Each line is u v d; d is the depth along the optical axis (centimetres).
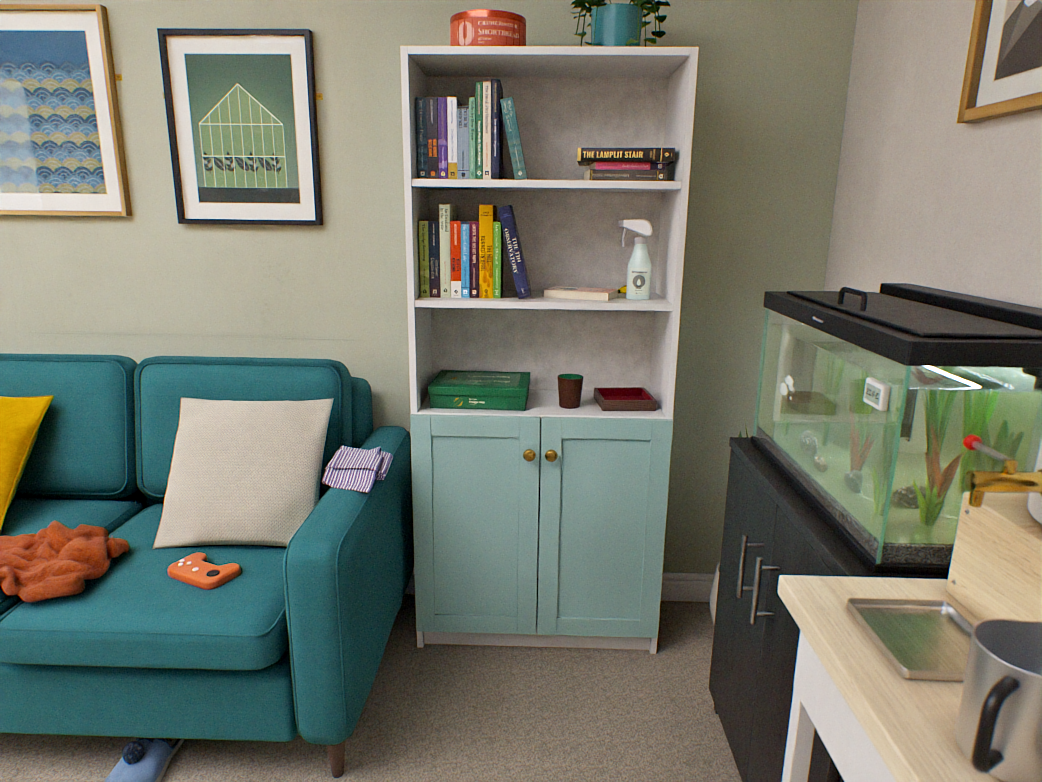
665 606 227.9
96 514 187.8
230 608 146.4
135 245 208.9
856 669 73.2
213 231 207.1
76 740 167.8
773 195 199.6
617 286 204.6
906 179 160.6
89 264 210.8
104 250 209.6
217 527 167.2
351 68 194.7
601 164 176.4
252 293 211.4
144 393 191.6
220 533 167.4
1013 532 76.5
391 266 208.1
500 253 182.3
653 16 189.0
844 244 192.5
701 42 190.2
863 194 181.8
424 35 192.0
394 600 188.1
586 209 199.4
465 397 189.5
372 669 161.4
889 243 167.9
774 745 130.2
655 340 203.6
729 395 214.7
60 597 149.3
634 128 193.5
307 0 190.7
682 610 225.7
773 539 133.1
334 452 191.7
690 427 217.6
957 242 140.7
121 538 176.0
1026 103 117.0
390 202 203.4
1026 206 121.0
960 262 139.6
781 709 126.9
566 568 195.9
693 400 215.4
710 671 177.3
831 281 200.5
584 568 195.7
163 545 169.1
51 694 148.7
